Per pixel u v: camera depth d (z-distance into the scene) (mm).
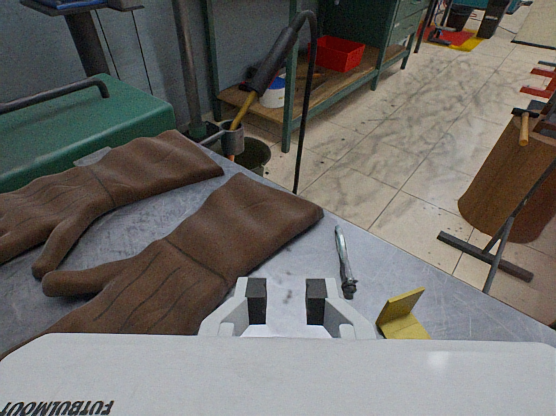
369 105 2549
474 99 2685
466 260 1456
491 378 101
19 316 312
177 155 469
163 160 467
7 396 99
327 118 2374
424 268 367
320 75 2412
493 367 104
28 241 362
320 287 155
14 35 1253
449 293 344
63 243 356
